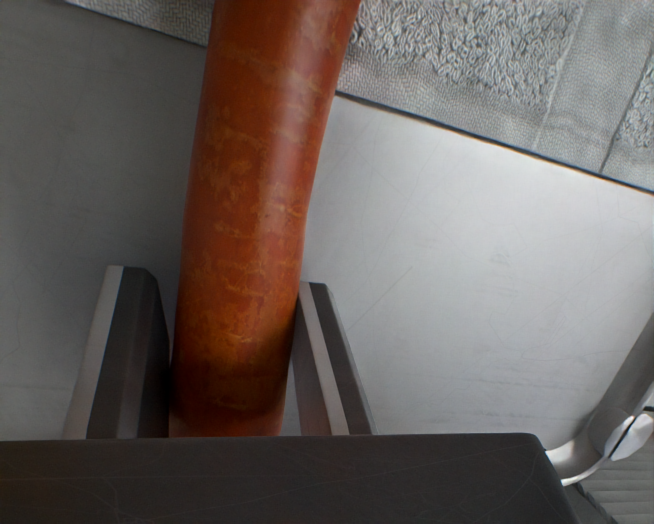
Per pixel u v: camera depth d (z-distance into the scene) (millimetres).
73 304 104
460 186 112
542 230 125
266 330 93
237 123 73
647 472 1001
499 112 101
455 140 105
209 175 77
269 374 99
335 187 104
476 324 138
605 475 942
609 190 123
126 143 89
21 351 107
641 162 117
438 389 150
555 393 167
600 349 160
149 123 88
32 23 76
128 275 90
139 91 85
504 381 156
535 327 146
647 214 131
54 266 98
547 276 135
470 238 121
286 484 53
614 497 879
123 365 73
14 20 75
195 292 87
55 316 105
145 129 88
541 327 146
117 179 92
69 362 112
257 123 73
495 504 59
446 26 88
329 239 111
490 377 153
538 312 142
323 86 75
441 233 118
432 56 91
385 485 56
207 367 93
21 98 81
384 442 60
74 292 103
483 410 162
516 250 127
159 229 100
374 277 120
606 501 868
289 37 68
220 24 69
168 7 76
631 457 1044
